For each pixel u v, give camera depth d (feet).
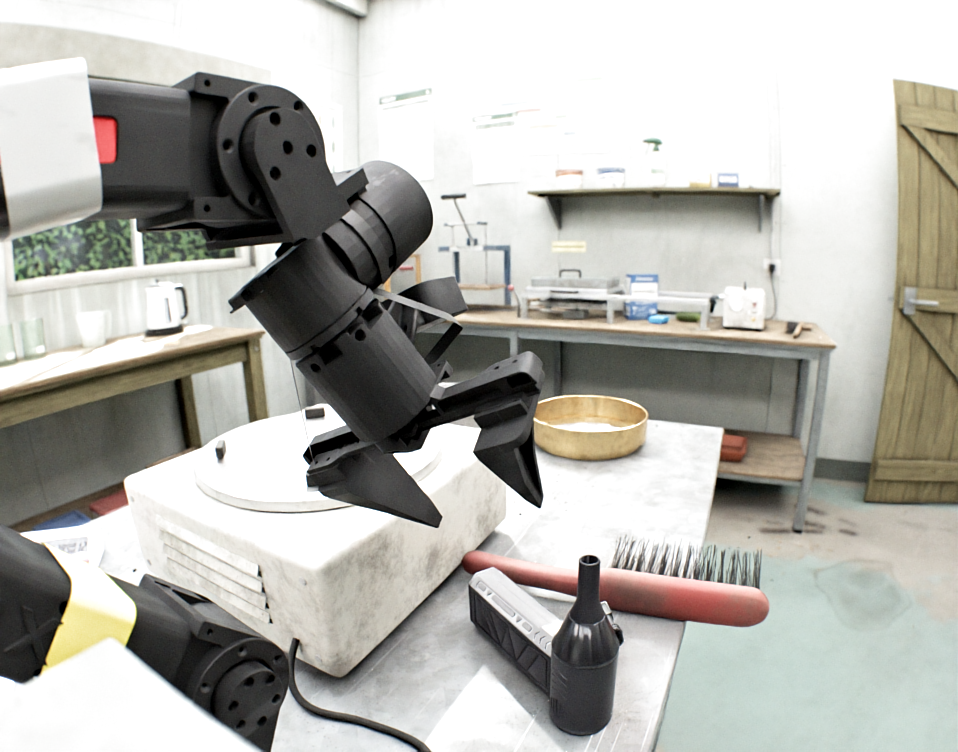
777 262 8.227
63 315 6.229
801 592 5.559
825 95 7.260
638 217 9.210
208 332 7.007
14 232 0.443
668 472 2.471
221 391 8.955
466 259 10.929
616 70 8.762
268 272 0.796
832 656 4.422
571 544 1.891
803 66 7.302
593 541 1.903
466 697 1.183
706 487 2.286
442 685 1.224
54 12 5.097
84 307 6.518
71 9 5.320
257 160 0.647
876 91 6.828
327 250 0.836
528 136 9.774
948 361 6.538
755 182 8.157
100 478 6.887
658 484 2.349
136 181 0.542
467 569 1.656
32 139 0.419
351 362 0.862
